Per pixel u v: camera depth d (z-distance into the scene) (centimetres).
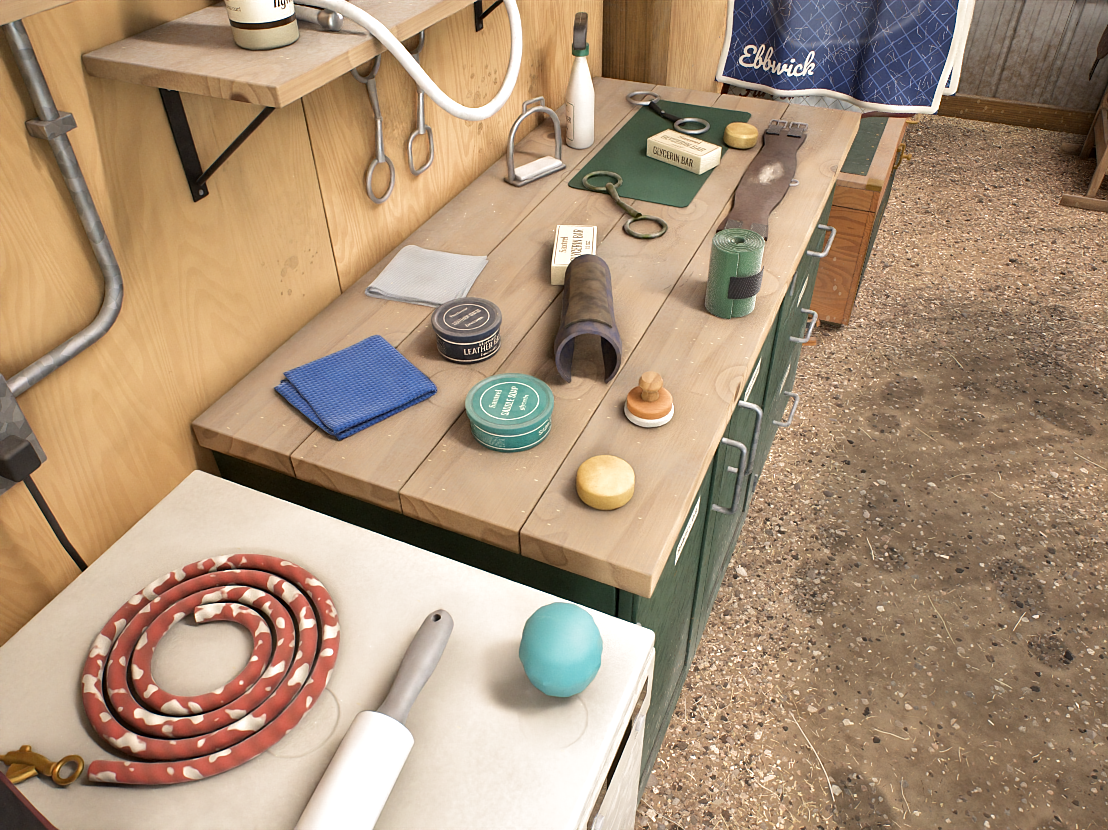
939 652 180.4
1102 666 177.3
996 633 183.8
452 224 147.4
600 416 107.9
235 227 107.4
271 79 76.2
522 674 75.8
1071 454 225.9
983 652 180.2
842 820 154.0
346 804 62.1
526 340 120.8
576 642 69.6
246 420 108.3
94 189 87.6
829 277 256.6
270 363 117.5
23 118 78.9
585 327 107.5
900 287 289.8
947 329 270.5
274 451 104.1
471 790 67.8
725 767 162.0
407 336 122.3
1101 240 312.1
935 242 312.6
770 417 191.4
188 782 68.7
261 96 76.1
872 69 181.1
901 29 174.4
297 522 90.1
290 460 104.0
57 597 83.1
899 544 203.1
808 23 182.2
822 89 191.4
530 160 167.1
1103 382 248.9
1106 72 369.9
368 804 63.0
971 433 232.8
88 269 89.3
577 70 162.1
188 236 100.7
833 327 272.3
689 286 131.0
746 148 168.6
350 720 72.6
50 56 79.7
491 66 156.8
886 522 208.6
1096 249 307.2
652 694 130.2
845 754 163.5
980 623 185.7
